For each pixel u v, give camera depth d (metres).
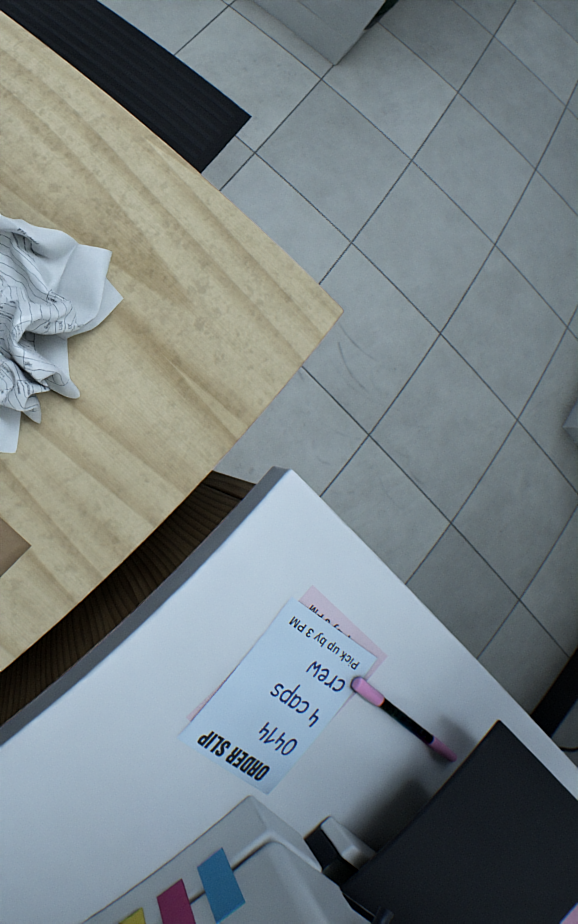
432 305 1.134
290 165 1.240
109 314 0.386
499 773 0.256
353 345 1.129
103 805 0.340
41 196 0.411
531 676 0.887
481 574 0.972
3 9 1.387
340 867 0.287
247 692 0.354
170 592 0.389
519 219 1.164
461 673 0.337
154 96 1.297
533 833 0.236
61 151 0.418
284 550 0.381
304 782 0.329
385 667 0.348
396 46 1.305
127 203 0.405
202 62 1.321
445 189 1.199
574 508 0.977
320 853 0.288
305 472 1.073
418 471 1.048
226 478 0.504
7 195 0.413
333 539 0.380
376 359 1.117
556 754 0.301
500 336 1.101
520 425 1.045
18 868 0.328
